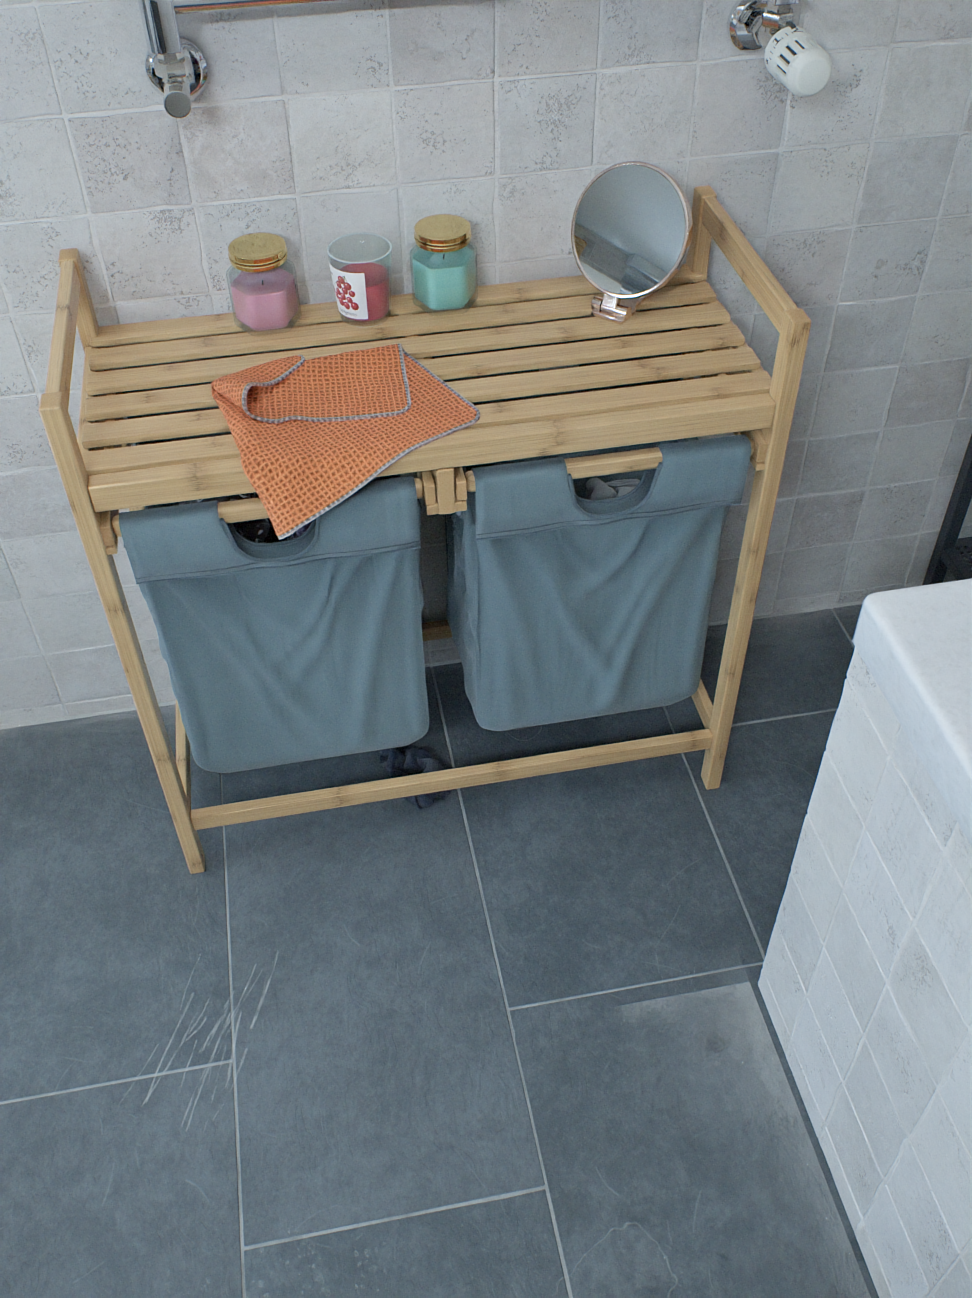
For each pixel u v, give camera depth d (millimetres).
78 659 1732
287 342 1343
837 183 1434
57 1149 1348
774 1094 1382
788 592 1916
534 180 1361
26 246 1304
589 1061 1413
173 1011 1465
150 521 1203
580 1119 1364
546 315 1380
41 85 1196
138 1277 1252
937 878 972
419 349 1328
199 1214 1296
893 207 1471
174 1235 1281
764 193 1425
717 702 1585
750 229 1455
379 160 1311
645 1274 1247
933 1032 1018
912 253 1522
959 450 1772
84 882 1600
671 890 1579
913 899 1020
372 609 1382
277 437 1202
